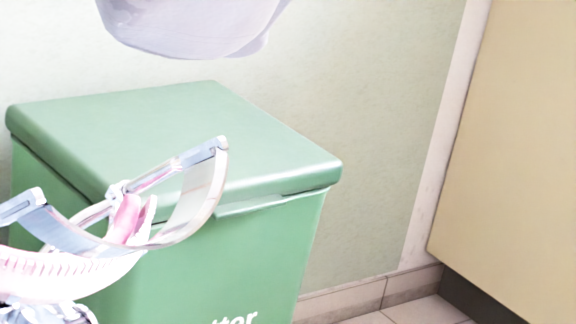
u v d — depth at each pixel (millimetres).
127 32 75
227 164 178
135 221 189
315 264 1899
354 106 1786
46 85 1414
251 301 1347
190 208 177
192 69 1549
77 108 1332
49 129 1266
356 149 1834
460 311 2108
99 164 1210
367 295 2015
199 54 78
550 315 1867
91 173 1193
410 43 1801
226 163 178
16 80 1384
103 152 1238
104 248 161
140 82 1504
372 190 1906
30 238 1322
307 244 1367
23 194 155
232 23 74
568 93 1781
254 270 1324
